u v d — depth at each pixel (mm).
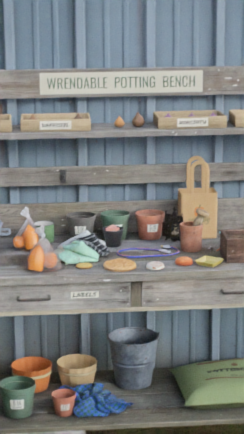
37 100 4686
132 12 4634
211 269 4222
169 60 4700
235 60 4727
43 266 4275
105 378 4847
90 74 4581
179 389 4721
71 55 4656
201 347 5051
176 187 4841
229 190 4873
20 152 4741
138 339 4847
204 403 4485
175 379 4835
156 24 4656
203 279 4246
